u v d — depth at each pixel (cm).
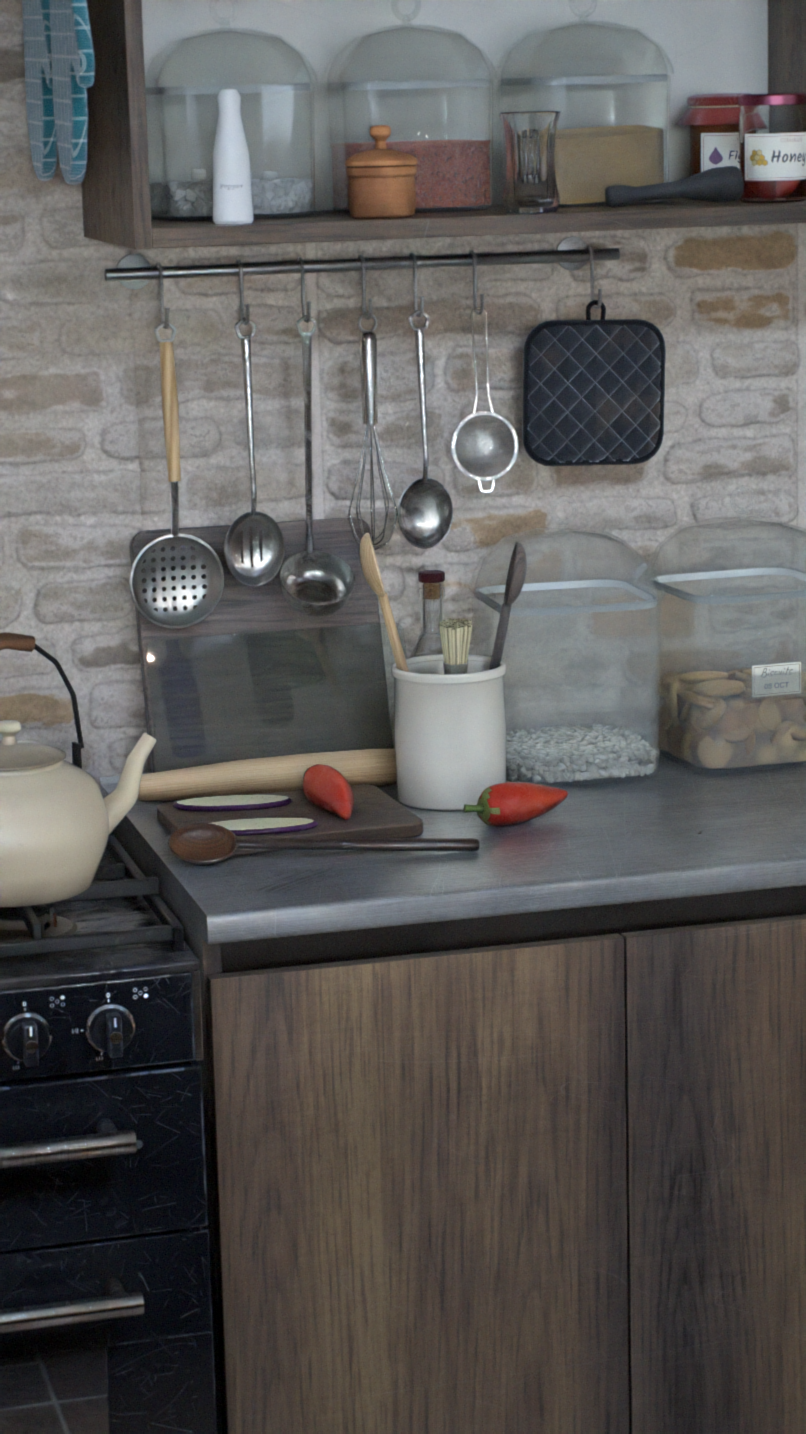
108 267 336.0
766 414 360.2
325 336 344.2
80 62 293.2
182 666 339.9
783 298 358.0
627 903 308.5
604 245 350.9
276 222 311.2
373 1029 297.9
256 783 334.3
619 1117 306.8
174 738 338.7
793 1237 314.7
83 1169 289.4
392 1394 305.8
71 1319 285.5
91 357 337.8
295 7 334.9
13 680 342.3
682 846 310.6
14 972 286.0
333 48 336.9
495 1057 301.9
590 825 320.4
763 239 356.1
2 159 330.5
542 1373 309.9
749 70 350.3
